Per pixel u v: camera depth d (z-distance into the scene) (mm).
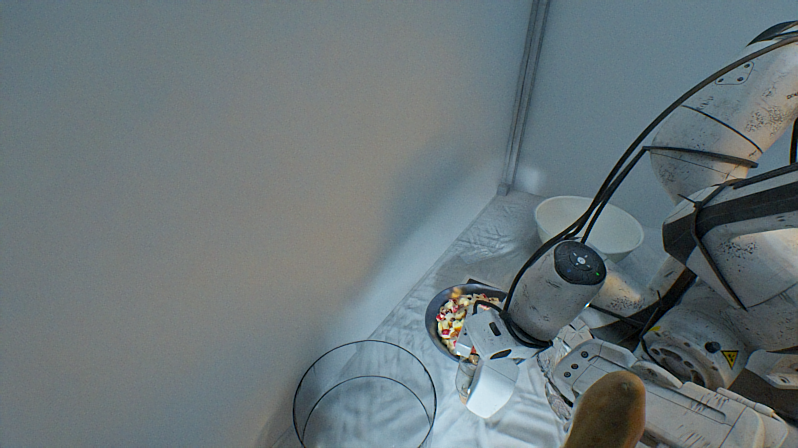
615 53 1106
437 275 1055
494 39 965
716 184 428
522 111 1279
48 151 292
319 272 638
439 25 719
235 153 432
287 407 682
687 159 482
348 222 665
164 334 426
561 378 482
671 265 513
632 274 1075
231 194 444
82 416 377
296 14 444
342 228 655
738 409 362
